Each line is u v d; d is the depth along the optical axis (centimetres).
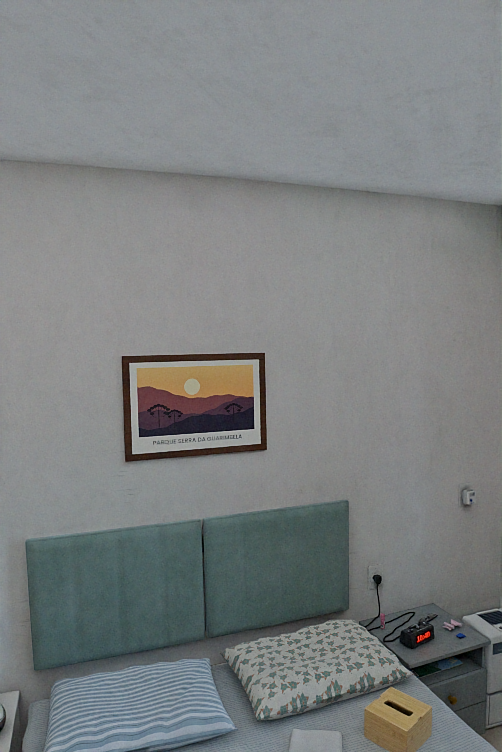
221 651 223.4
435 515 258.6
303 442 233.0
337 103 152.3
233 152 189.5
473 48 123.3
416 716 157.6
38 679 198.6
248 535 218.8
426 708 161.1
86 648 198.0
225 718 162.1
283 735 165.0
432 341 254.4
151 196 207.3
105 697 169.6
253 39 119.2
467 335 261.4
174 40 118.8
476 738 158.9
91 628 198.2
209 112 156.7
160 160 195.5
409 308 249.3
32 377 194.9
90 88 139.6
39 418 196.1
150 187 207.0
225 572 215.4
